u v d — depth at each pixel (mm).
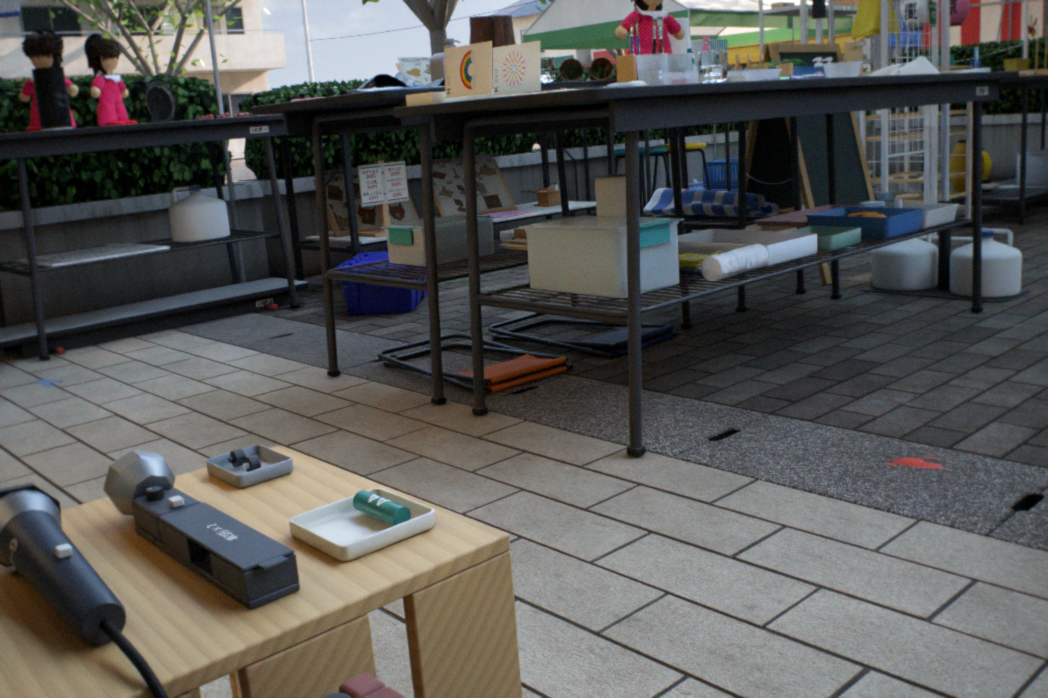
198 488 765
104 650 526
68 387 2858
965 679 1124
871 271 3777
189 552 613
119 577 615
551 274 2180
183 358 3132
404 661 1260
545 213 4735
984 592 1317
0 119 3763
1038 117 6688
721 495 1721
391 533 634
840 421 2061
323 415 2386
